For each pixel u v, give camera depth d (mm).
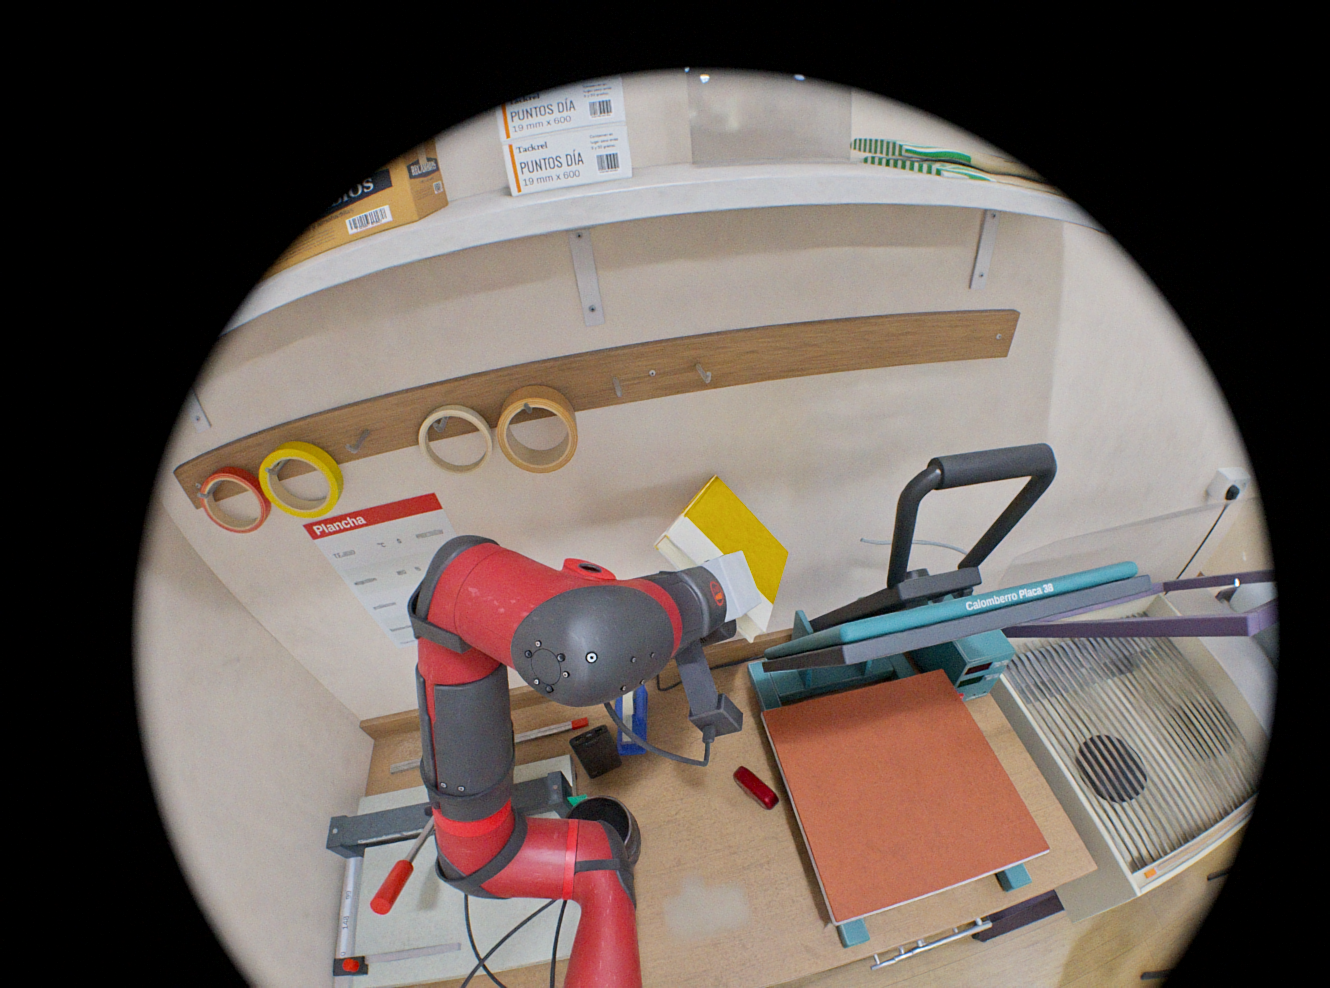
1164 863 783
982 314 644
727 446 747
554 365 587
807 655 569
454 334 545
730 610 487
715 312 597
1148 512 1106
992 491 941
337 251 297
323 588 760
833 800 818
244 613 742
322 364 525
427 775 493
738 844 887
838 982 1413
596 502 769
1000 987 1356
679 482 776
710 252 543
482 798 499
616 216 320
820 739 890
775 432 747
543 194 333
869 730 895
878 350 661
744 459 771
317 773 850
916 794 814
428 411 589
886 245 570
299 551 700
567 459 625
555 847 605
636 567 887
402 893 814
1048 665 1195
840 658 468
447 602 367
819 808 811
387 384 566
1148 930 1384
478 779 489
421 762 507
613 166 351
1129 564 502
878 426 777
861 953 761
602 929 554
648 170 413
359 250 290
